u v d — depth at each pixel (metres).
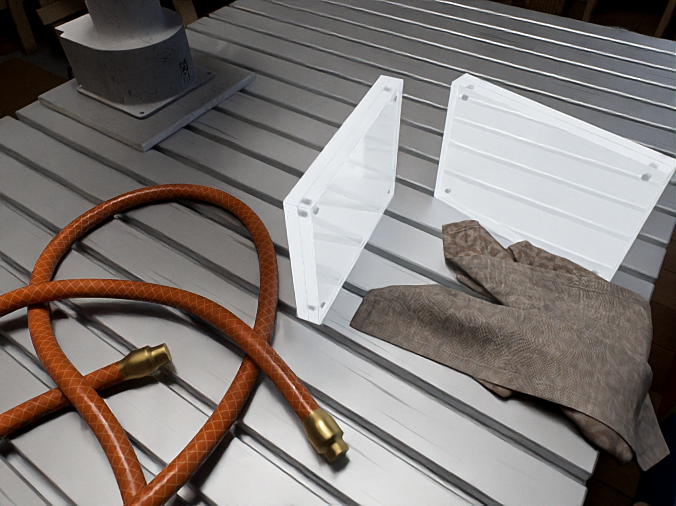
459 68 0.702
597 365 0.359
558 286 0.418
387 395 0.372
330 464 0.339
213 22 0.820
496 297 0.410
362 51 0.742
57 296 0.408
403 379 0.393
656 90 0.653
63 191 0.537
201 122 0.622
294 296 0.436
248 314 0.424
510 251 0.457
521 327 0.375
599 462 1.109
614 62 0.705
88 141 0.599
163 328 0.416
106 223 0.502
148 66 0.591
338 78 0.689
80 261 0.468
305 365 0.390
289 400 0.348
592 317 0.399
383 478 0.332
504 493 0.324
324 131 0.604
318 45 0.757
